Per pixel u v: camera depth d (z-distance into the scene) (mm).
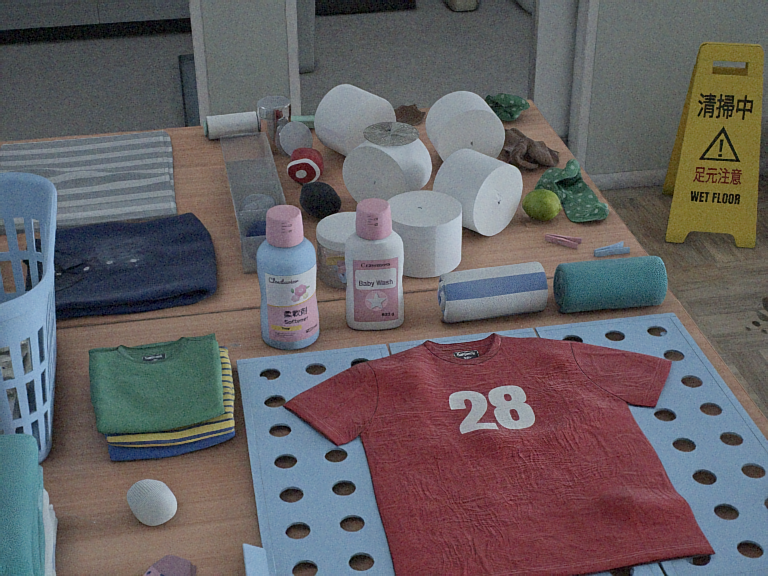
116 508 1520
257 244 2014
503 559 1412
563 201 2224
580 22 3763
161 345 1755
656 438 1612
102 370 1685
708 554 1421
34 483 1376
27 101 4708
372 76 4907
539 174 2335
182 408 1610
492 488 1519
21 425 1531
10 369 1622
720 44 3522
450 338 1822
